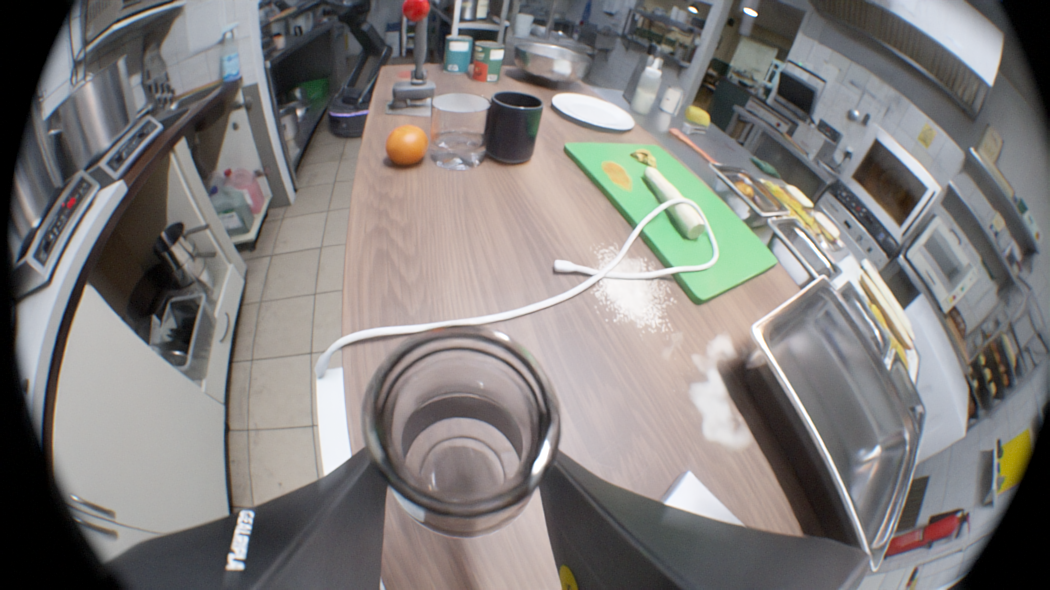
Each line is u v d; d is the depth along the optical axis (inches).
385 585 4.54
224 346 30.86
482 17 67.66
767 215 20.51
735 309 13.81
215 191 38.44
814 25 57.52
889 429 8.34
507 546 6.11
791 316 11.99
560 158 20.26
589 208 16.88
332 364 40.38
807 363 12.11
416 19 16.15
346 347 9.03
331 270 51.69
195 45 24.17
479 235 13.81
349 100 79.78
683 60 118.00
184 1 16.06
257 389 33.47
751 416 9.84
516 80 32.10
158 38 16.86
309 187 65.93
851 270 22.55
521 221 15.01
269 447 28.74
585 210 16.67
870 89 48.59
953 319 28.83
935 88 26.67
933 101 29.03
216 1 21.24
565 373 10.14
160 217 23.67
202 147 38.27
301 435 31.82
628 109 37.83
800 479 7.72
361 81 124.19
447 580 5.10
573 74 30.03
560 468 2.37
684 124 35.84
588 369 10.39
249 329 39.14
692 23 103.70
